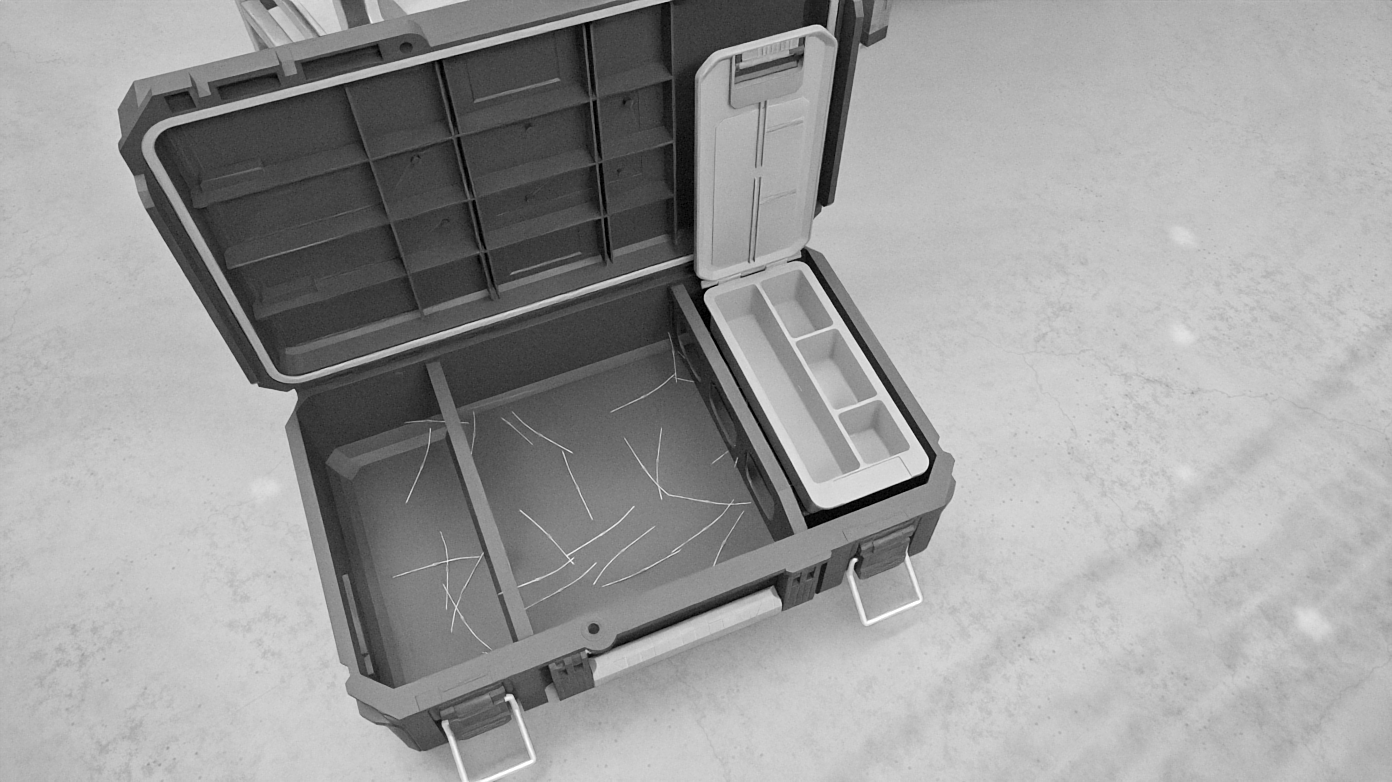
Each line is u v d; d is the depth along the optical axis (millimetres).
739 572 882
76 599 996
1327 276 1230
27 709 937
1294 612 995
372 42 726
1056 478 1076
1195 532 1042
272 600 996
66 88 1401
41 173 1312
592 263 1033
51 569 1013
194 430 1102
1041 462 1086
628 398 1100
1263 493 1067
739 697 947
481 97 836
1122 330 1183
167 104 702
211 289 838
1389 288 1220
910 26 1486
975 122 1375
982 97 1402
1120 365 1156
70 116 1371
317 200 850
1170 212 1286
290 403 1122
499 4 778
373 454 1066
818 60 878
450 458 1069
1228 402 1129
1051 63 1442
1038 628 985
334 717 934
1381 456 1092
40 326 1178
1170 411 1122
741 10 869
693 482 1044
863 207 1288
